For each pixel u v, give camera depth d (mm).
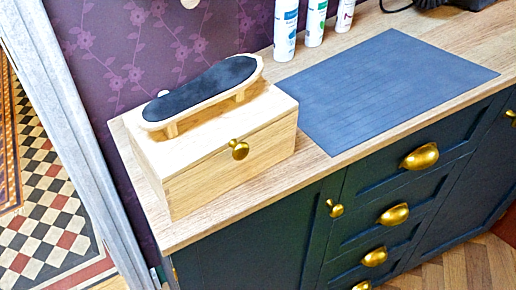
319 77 837
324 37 941
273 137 656
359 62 834
